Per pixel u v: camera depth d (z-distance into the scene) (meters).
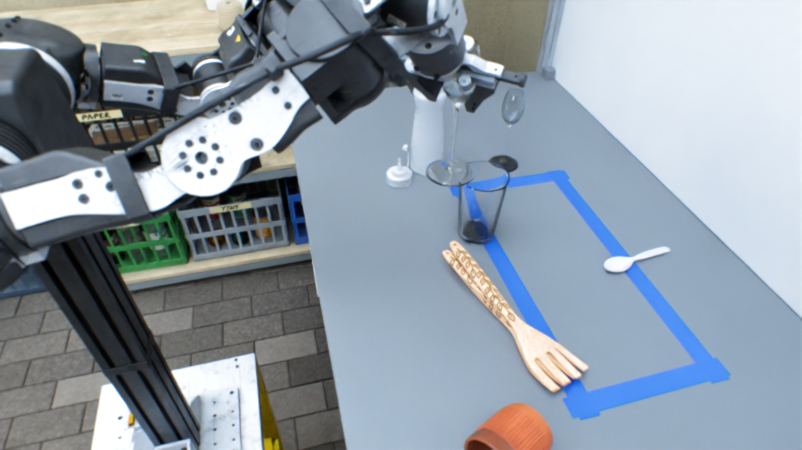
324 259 0.931
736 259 0.936
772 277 0.878
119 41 1.404
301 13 0.398
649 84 1.094
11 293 1.859
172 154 0.388
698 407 0.721
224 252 1.918
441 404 0.723
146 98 0.686
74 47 0.618
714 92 0.934
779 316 0.840
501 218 1.017
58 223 0.396
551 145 1.211
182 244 1.971
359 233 0.983
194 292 1.895
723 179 0.946
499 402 0.725
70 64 0.611
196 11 1.573
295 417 1.541
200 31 1.457
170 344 1.725
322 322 1.796
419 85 0.586
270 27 0.690
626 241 0.970
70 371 1.646
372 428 0.696
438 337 0.807
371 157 1.171
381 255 0.940
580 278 0.900
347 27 0.376
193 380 1.096
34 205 0.386
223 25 1.435
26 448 1.461
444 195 1.070
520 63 1.989
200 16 1.542
